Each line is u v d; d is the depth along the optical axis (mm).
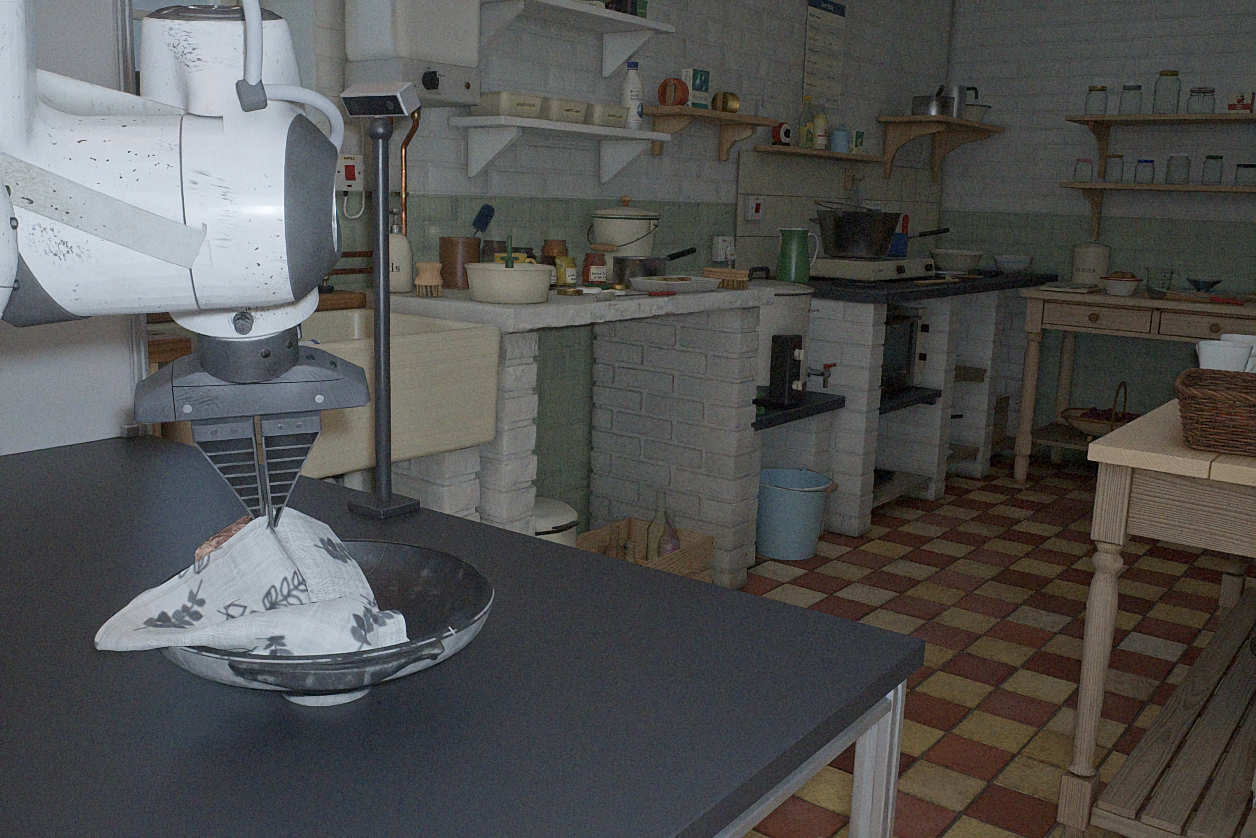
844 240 4097
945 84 5285
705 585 1081
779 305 3449
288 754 731
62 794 671
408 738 758
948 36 5237
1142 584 3491
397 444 2170
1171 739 2085
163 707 790
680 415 3297
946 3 5169
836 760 2324
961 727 2489
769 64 4047
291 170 522
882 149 4858
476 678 857
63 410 1558
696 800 691
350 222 2688
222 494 1345
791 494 3548
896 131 4819
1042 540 3932
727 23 3808
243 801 672
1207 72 4614
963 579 3489
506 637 938
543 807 678
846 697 844
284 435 740
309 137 546
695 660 904
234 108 532
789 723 798
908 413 4415
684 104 3483
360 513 1283
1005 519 4183
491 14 2830
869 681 873
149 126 517
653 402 3354
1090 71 4897
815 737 799
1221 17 4554
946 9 5178
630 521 3374
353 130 2657
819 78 4337
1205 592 3431
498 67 2995
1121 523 1770
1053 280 5056
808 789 2204
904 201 5089
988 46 5159
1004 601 3303
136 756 720
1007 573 3560
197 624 749
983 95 5203
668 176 3667
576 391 3448
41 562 1082
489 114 2835
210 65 544
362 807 671
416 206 2841
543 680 857
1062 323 4545
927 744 2405
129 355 1625
